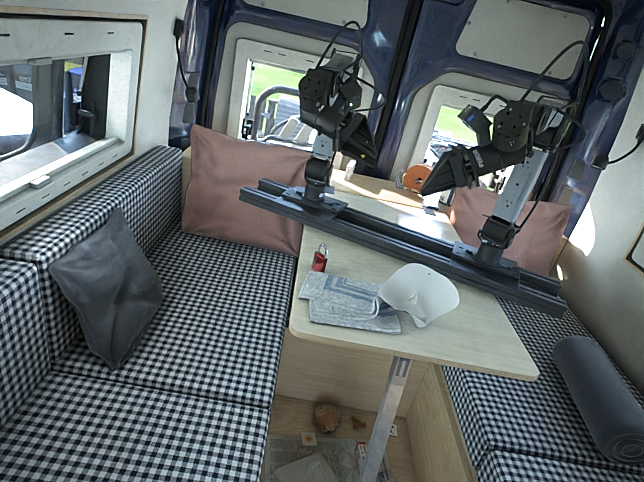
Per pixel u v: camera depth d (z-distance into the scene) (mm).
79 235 936
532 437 1044
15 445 762
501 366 885
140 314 1023
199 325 1141
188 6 1476
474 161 822
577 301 1682
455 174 835
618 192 1572
